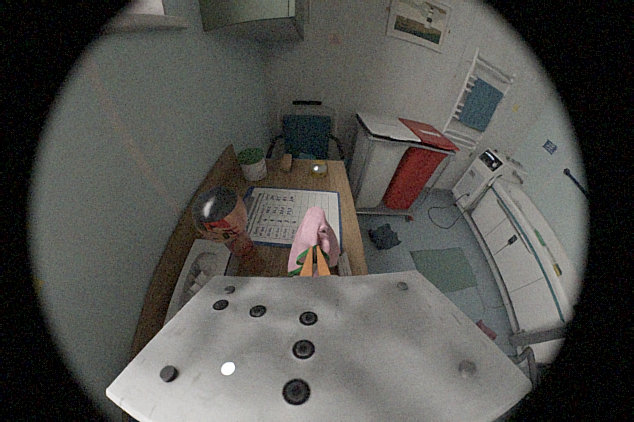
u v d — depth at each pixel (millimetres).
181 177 359
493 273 1140
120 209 194
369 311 63
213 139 490
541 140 765
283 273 366
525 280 724
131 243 219
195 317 59
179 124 320
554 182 696
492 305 988
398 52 777
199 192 417
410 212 1503
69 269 96
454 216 1677
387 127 939
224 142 568
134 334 189
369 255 1364
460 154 1388
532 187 990
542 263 585
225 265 311
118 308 170
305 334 54
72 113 77
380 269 1284
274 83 1023
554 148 626
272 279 93
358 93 1071
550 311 430
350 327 56
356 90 1054
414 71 864
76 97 74
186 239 363
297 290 82
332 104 1158
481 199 1311
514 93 685
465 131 1166
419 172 1133
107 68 101
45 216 66
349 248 409
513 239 853
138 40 127
